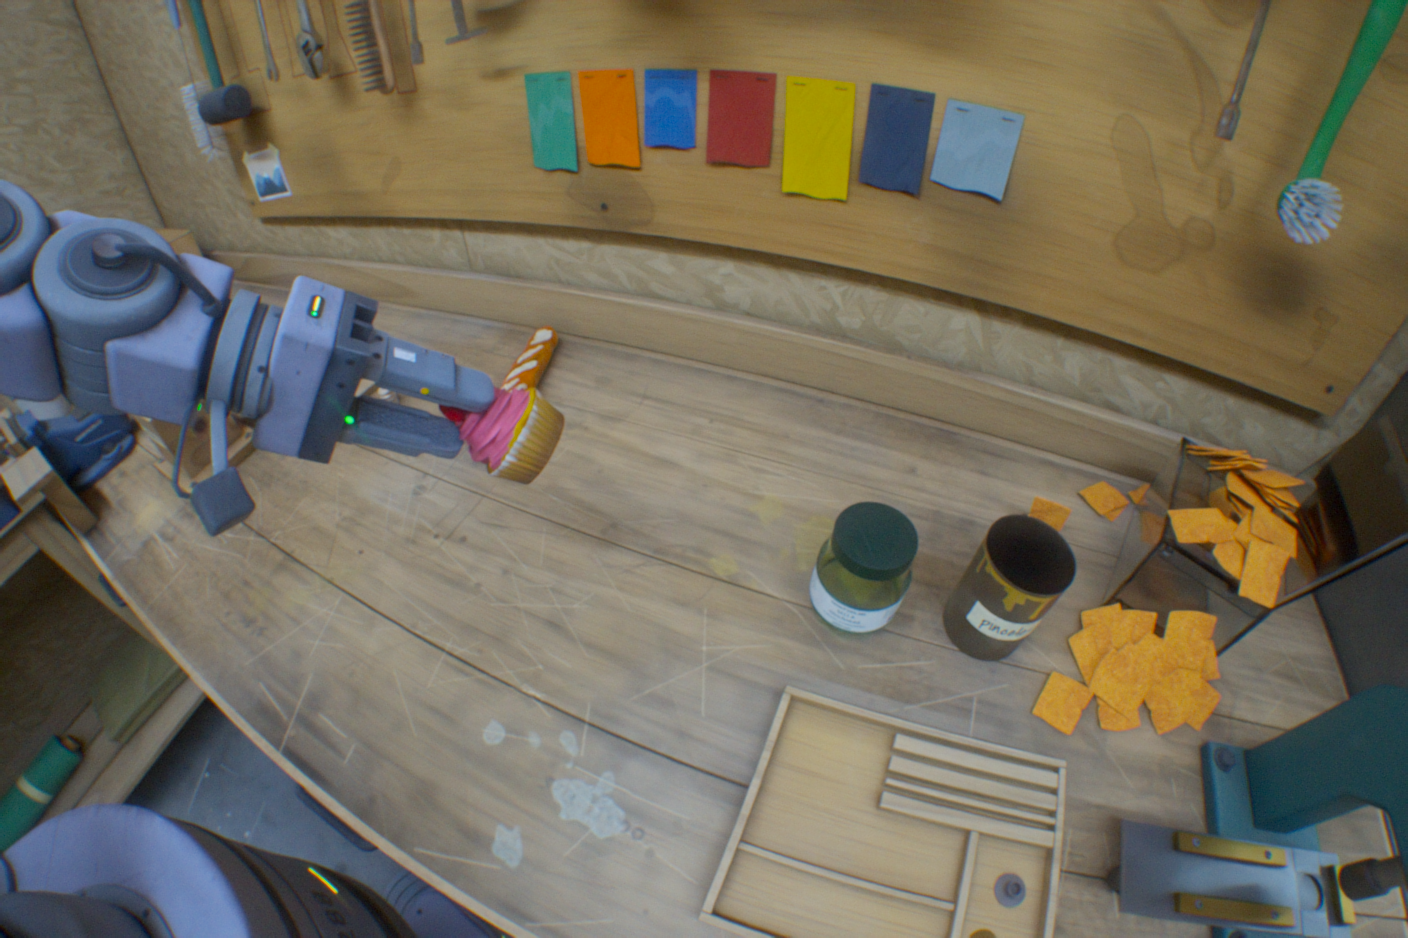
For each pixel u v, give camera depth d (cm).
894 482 54.1
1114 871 26.3
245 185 77.3
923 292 53.7
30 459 41.3
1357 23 19.9
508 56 49.0
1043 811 30.2
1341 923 17.6
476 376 32.1
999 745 33.2
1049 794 30.3
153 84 69.7
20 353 13.9
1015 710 36.5
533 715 36.9
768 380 66.2
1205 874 22.4
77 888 18.9
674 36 43.0
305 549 46.7
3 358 13.6
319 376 24.2
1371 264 29.0
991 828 29.2
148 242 17.8
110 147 81.1
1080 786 31.6
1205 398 46.4
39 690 86.2
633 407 62.3
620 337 70.8
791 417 61.2
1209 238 35.8
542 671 39.5
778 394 64.2
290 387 23.9
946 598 44.1
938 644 41.1
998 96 36.9
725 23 40.8
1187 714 32.7
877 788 32.7
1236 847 22.7
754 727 36.6
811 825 31.1
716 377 66.5
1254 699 34.2
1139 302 42.6
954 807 31.3
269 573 44.3
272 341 22.6
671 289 65.4
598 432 59.2
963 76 37.0
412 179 64.6
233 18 53.4
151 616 39.3
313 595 43.0
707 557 47.5
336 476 54.1
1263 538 31.3
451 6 46.2
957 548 48.0
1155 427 50.4
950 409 59.4
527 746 35.1
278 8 50.8
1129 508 51.2
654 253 62.8
